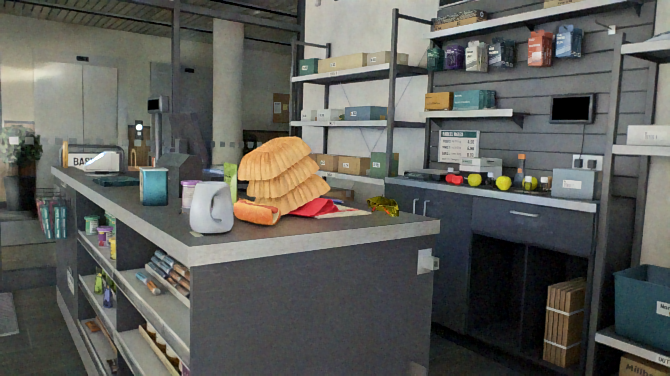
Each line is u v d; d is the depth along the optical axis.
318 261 1.153
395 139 3.582
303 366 1.158
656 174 2.201
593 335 2.070
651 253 2.227
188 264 0.950
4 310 2.995
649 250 2.234
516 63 2.732
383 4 3.641
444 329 2.796
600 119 2.371
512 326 2.706
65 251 2.519
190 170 1.637
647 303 1.923
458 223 2.603
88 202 2.213
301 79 3.872
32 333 2.682
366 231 1.215
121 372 1.642
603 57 2.350
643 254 2.255
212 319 1.007
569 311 2.196
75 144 3.356
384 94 3.664
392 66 3.024
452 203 2.632
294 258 1.112
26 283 3.401
